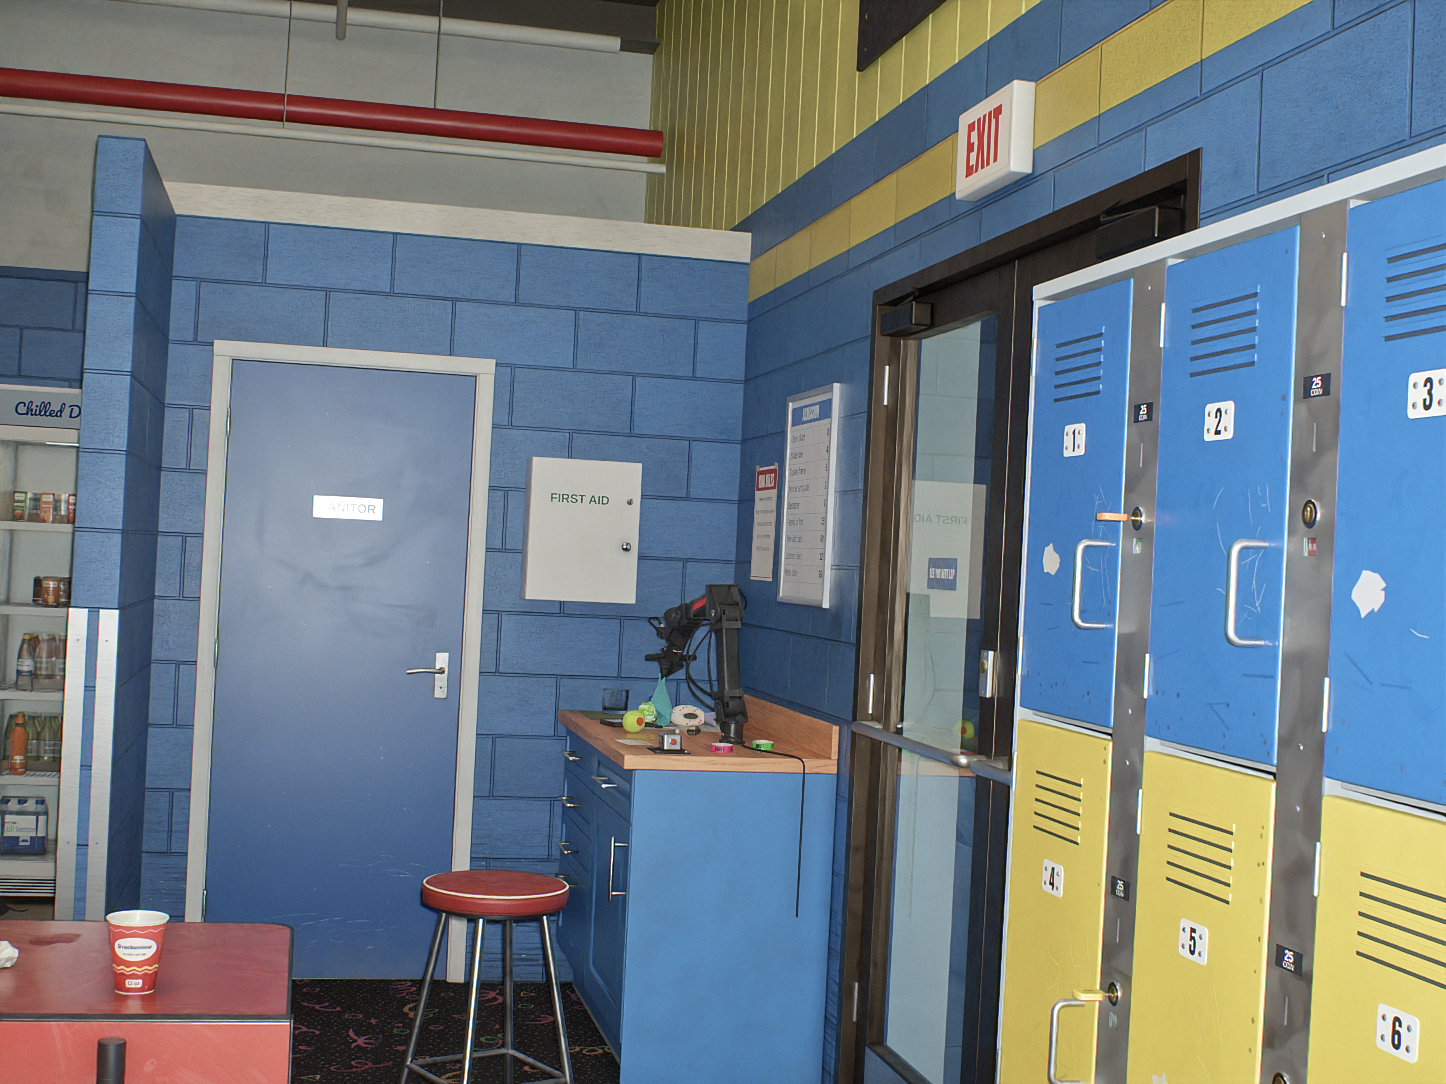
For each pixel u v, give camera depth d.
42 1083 2.043
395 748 5.877
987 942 3.820
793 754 4.903
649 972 4.706
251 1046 2.097
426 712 5.900
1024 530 2.456
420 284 5.882
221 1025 2.089
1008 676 3.787
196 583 5.721
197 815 5.720
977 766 3.735
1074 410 2.313
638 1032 4.699
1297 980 1.728
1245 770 2.106
